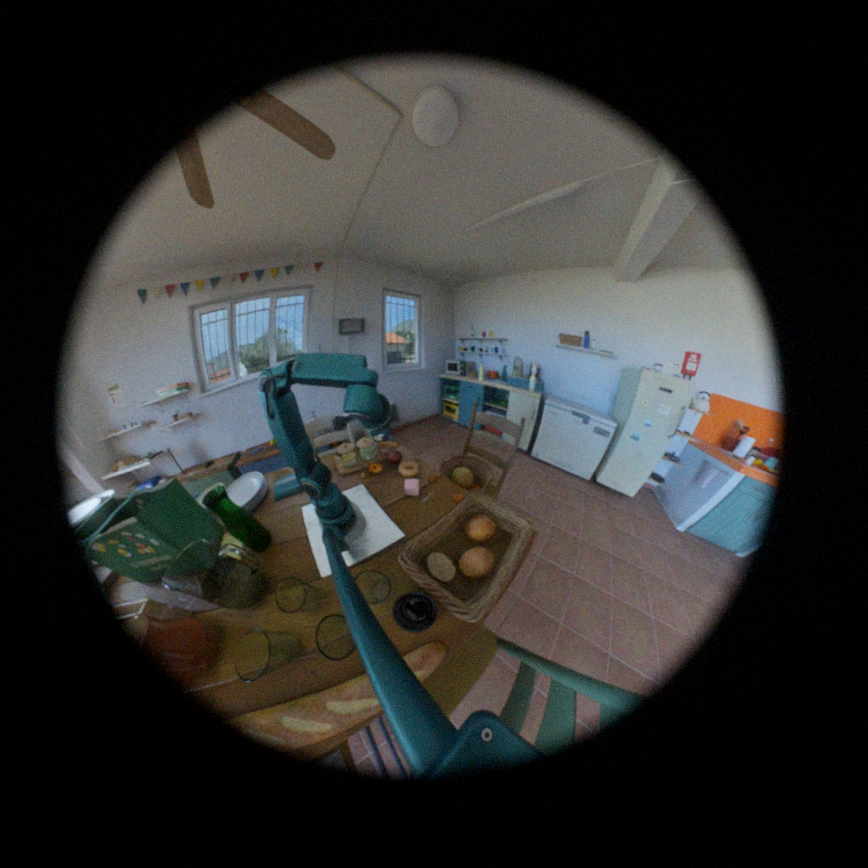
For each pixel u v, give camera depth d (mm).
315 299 1193
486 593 133
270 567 130
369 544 293
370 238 856
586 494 818
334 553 129
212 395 609
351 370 192
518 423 1808
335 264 1100
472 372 2664
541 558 501
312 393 1615
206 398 549
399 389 2462
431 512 427
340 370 189
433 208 485
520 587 373
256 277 534
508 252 935
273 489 399
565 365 1382
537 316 1466
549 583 311
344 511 300
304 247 648
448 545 302
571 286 815
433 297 2267
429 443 2262
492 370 2270
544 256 734
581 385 1238
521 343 1874
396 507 447
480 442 2216
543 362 1673
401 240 970
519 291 1493
